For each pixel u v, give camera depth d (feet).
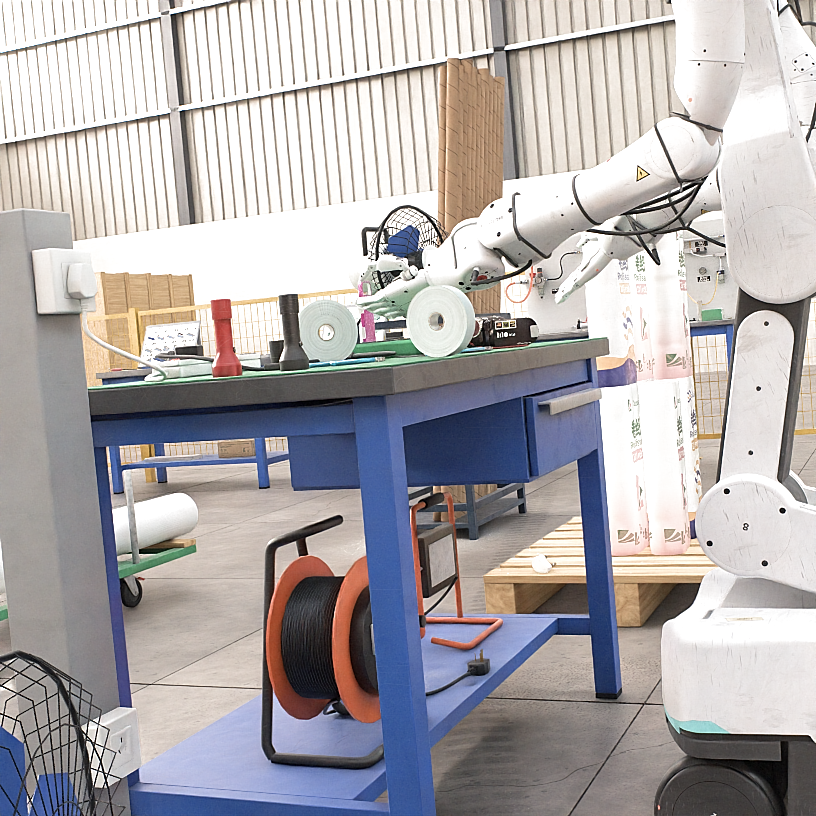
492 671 7.605
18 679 5.474
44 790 4.481
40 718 5.443
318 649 6.171
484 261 6.137
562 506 18.392
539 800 6.963
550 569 11.133
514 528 16.719
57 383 5.386
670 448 11.400
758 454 6.066
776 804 5.603
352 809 5.548
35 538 5.366
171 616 12.887
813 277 5.784
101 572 5.593
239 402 5.465
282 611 6.299
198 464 25.380
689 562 11.035
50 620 5.373
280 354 6.360
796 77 6.524
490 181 17.136
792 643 5.483
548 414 7.513
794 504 5.922
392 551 5.319
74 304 5.357
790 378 6.008
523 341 7.397
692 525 12.176
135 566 13.296
